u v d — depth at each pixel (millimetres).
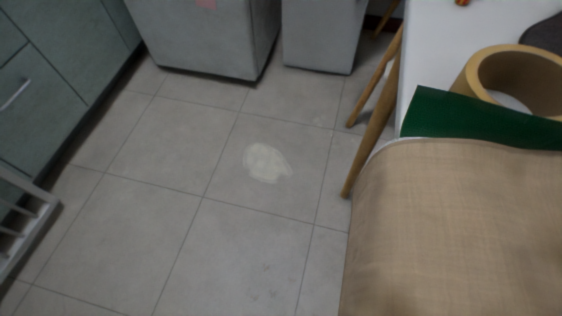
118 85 1339
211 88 1308
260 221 982
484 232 199
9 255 886
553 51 290
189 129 1194
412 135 257
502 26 335
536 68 253
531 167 231
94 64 1121
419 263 197
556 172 230
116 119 1236
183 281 894
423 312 182
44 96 959
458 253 195
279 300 857
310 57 1271
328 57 1246
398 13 1377
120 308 863
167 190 1055
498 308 176
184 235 967
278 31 1496
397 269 200
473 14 348
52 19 934
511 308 175
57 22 951
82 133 1204
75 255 948
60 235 985
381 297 197
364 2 1014
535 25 318
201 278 896
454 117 238
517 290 180
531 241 202
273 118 1206
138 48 1434
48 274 921
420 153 242
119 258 937
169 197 1040
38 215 949
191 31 1108
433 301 184
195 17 1049
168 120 1222
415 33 335
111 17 1153
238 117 1216
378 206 238
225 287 881
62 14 962
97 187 1073
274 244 941
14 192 931
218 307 854
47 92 966
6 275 878
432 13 353
